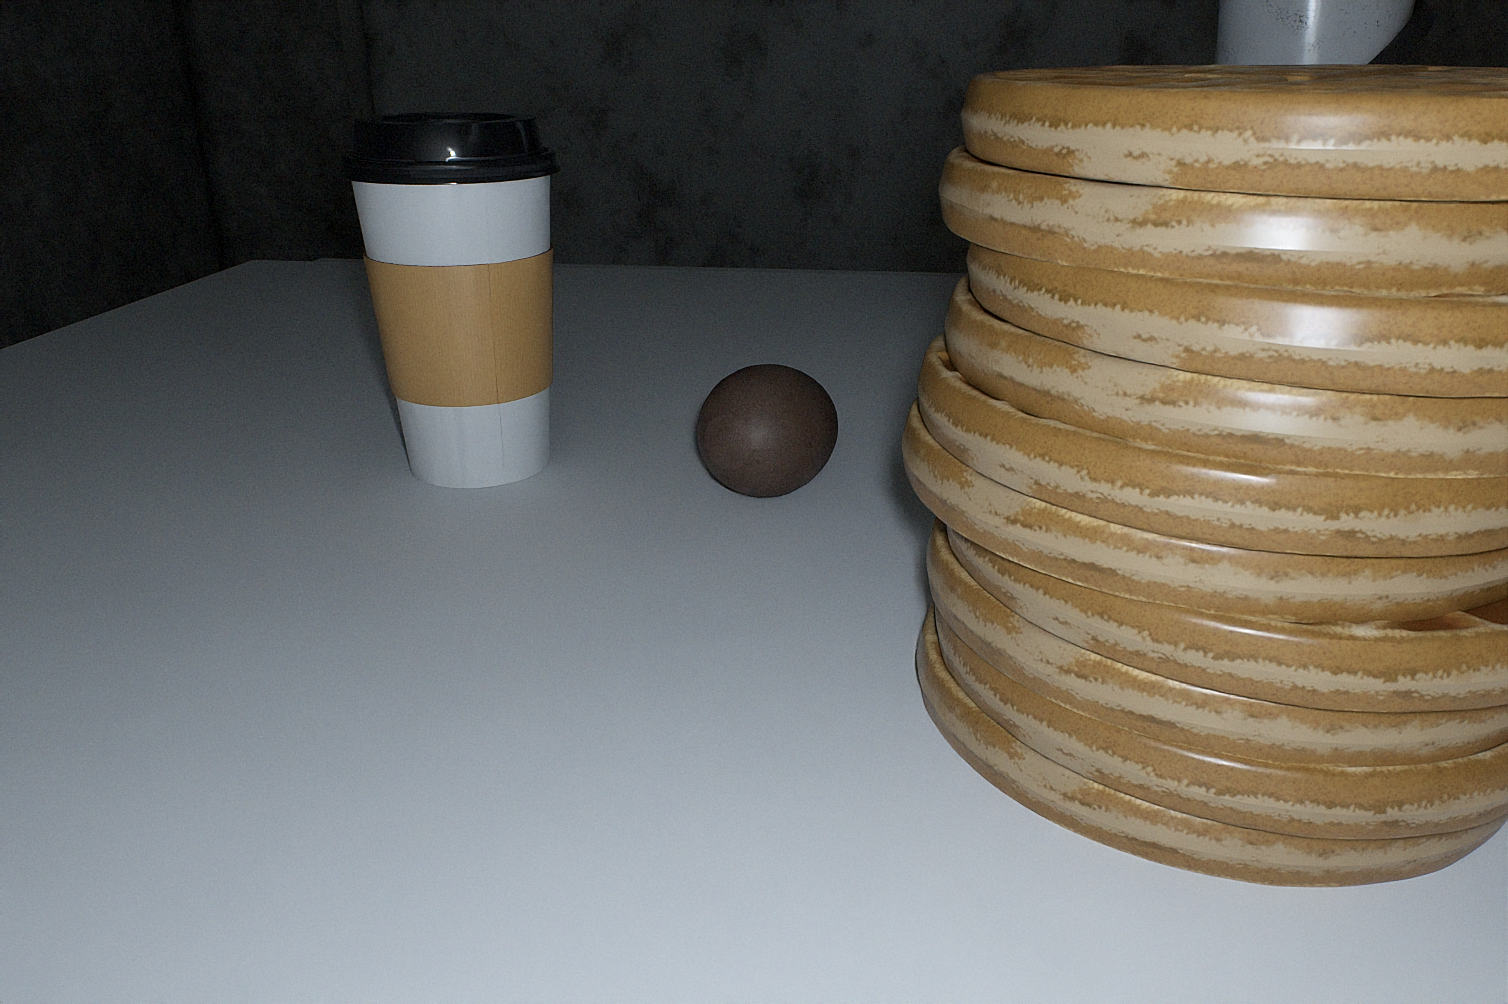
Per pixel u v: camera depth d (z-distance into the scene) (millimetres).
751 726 348
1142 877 286
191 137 2700
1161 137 229
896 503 511
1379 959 261
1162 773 276
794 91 2683
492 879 285
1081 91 242
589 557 459
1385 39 680
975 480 290
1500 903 278
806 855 294
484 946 265
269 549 466
